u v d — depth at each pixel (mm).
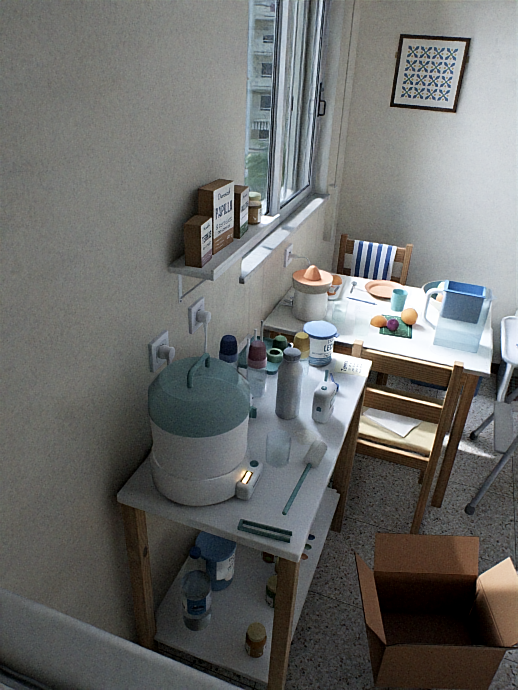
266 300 2255
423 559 1850
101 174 1049
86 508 1260
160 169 1250
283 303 2407
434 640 1877
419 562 1850
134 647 386
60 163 936
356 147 3043
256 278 2071
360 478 2544
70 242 1006
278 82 2116
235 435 1228
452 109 2775
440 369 1844
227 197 1448
